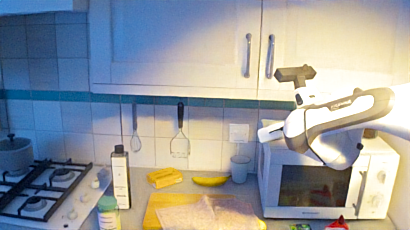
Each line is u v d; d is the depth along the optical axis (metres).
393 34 1.066
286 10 1.072
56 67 1.499
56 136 1.599
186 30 1.109
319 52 1.098
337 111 0.610
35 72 1.513
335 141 0.675
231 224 1.136
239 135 1.522
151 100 1.513
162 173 1.474
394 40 1.072
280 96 1.154
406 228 1.076
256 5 1.069
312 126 0.647
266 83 1.140
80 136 1.589
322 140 0.662
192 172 1.570
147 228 1.125
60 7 0.993
